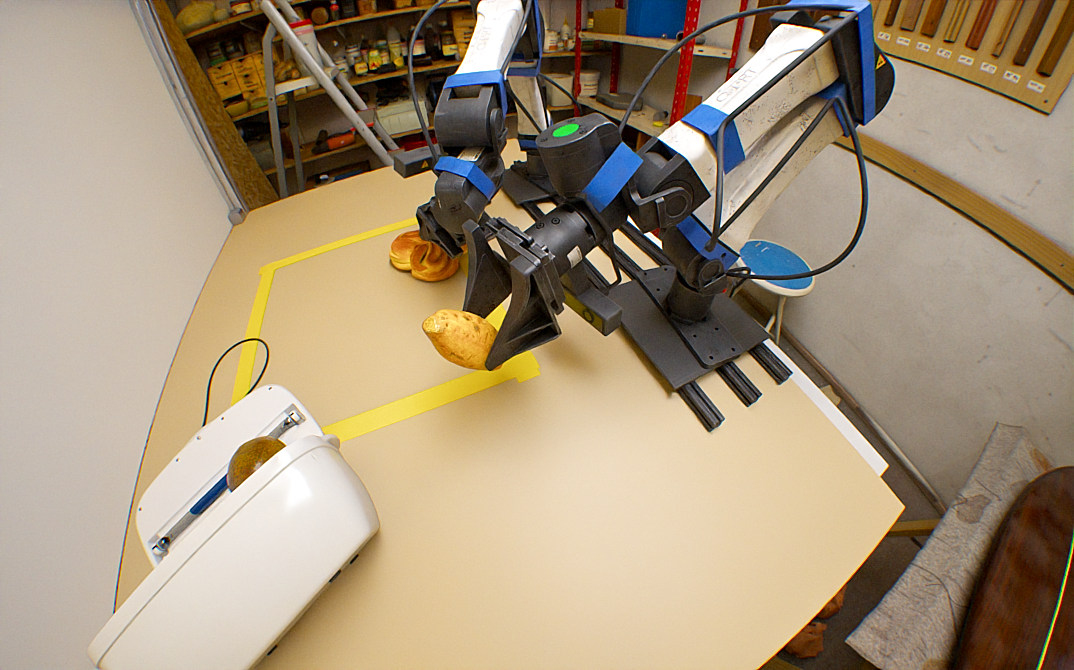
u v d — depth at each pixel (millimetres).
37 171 242
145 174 480
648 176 307
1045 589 162
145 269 458
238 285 630
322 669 224
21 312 214
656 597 273
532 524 330
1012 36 370
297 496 209
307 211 844
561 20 2017
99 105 353
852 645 236
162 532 262
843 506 306
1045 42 310
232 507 183
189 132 648
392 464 376
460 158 393
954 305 740
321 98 1825
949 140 626
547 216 318
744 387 407
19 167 214
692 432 392
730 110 261
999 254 583
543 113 651
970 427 728
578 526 327
